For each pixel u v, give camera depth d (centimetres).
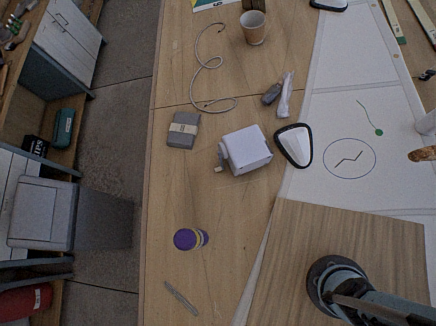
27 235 99.6
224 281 69.3
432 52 71.2
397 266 55.1
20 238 97.7
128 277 158.1
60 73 184.5
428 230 56.6
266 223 71.5
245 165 70.0
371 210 62.6
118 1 273.6
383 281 55.0
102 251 170.6
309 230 65.6
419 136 64.4
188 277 72.9
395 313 24.8
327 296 39.7
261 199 74.5
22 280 130.5
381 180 64.2
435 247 55.1
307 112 78.7
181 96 96.7
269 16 97.2
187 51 103.9
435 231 56.1
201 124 89.8
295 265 63.5
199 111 91.9
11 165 132.9
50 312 153.6
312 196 69.7
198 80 96.8
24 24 149.1
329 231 63.6
